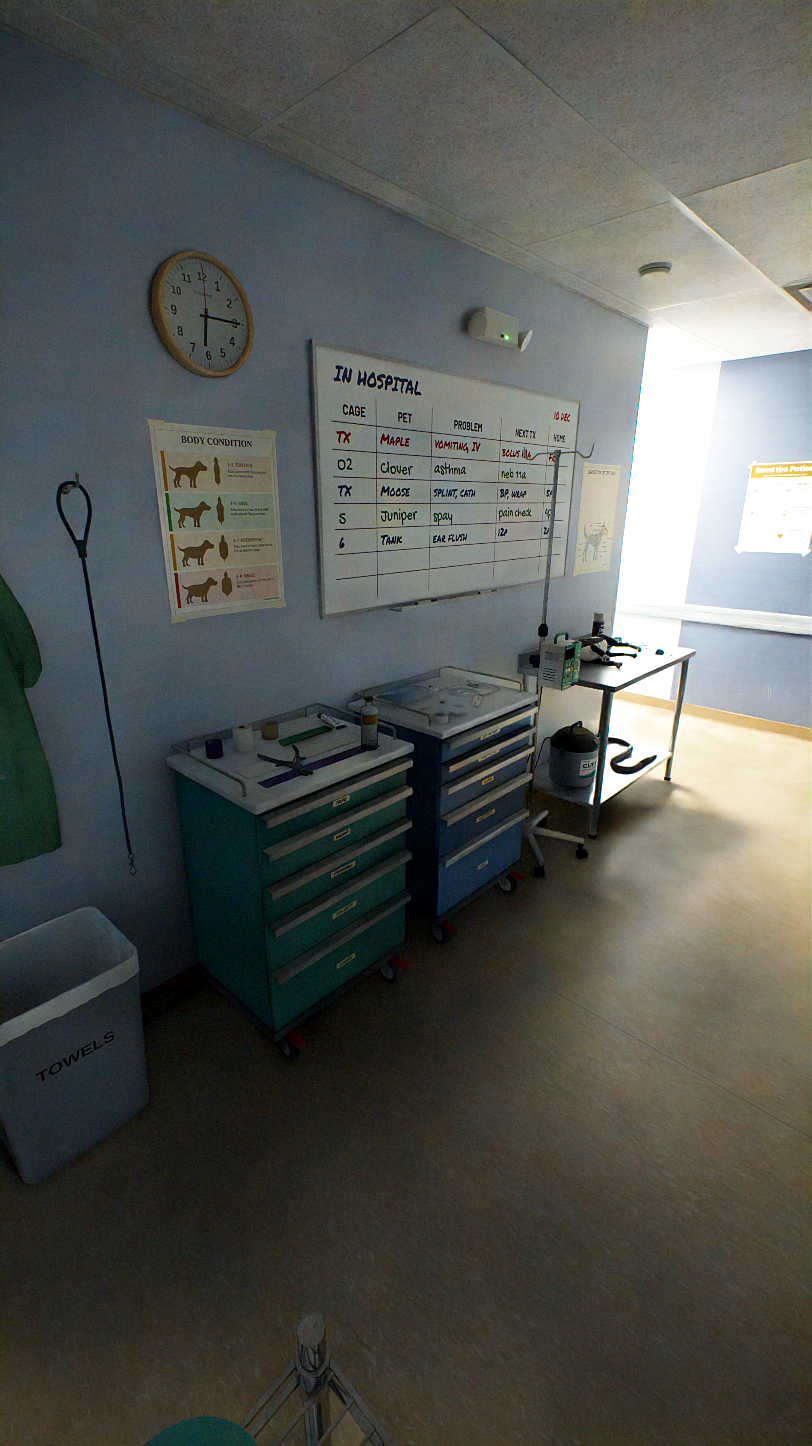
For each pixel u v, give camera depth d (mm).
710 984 2343
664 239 2423
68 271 1527
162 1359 1320
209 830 1911
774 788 3943
